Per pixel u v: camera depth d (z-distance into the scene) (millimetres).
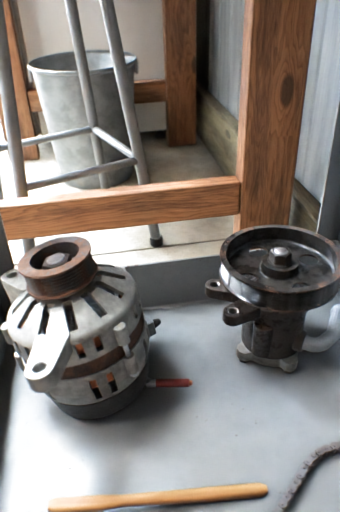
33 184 790
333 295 448
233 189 750
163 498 386
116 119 1129
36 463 433
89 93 981
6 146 959
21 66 1265
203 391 497
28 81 1348
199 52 1519
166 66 1324
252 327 499
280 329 483
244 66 664
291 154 729
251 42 628
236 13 1111
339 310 538
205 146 1449
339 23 673
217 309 608
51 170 1331
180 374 517
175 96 1374
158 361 535
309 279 464
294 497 398
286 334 488
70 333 394
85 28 1288
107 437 454
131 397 462
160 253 945
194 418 468
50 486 414
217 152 1296
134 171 1303
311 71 775
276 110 685
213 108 1289
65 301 410
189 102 1390
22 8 1236
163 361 535
